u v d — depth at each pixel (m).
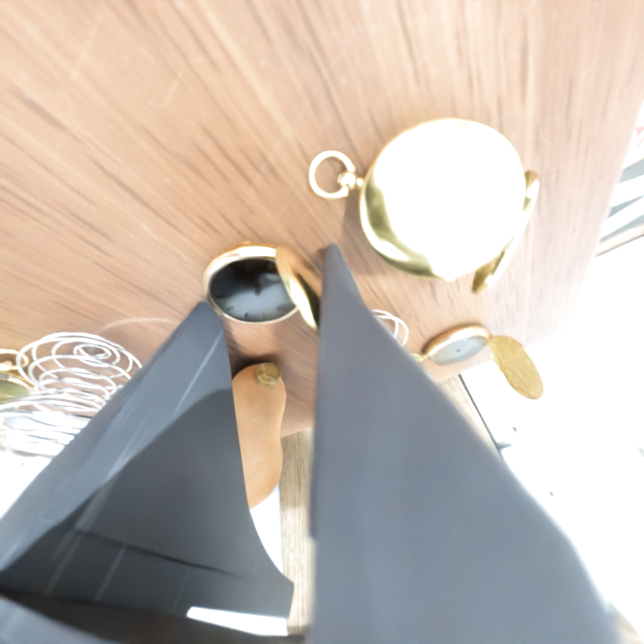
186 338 0.086
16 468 0.155
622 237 1.291
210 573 0.072
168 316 0.110
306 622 0.224
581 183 0.088
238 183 0.074
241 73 0.055
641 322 1.134
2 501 0.144
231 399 0.096
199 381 0.086
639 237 1.304
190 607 0.065
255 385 0.131
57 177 0.065
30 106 0.053
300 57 0.055
